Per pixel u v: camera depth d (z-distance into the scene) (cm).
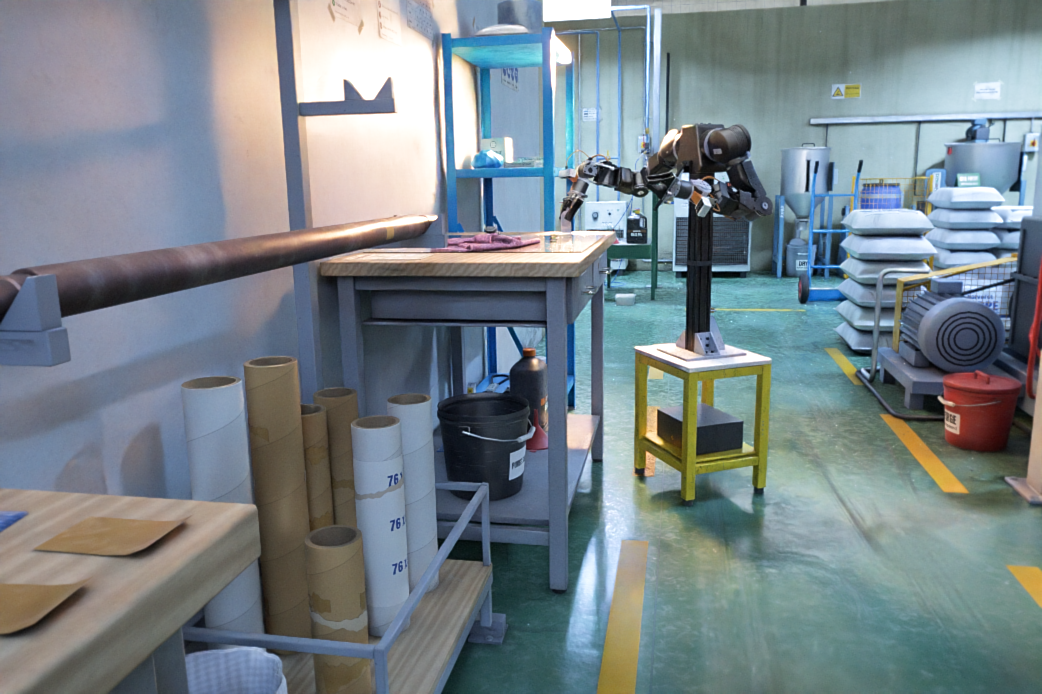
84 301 75.5
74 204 125.1
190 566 43.5
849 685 174.4
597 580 222.0
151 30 142.3
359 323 213.4
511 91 442.7
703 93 910.0
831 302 695.6
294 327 197.8
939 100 865.6
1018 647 187.1
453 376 318.8
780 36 883.1
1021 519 255.7
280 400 145.0
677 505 271.7
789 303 694.5
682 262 881.1
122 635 38.2
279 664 118.8
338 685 135.4
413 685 144.2
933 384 363.0
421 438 169.7
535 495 232.6
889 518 258.3
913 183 886.6
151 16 142.2
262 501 148.7
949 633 193.3
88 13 127.2
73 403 125.8
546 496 231.7
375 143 247.6
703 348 273.3
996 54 846.7
